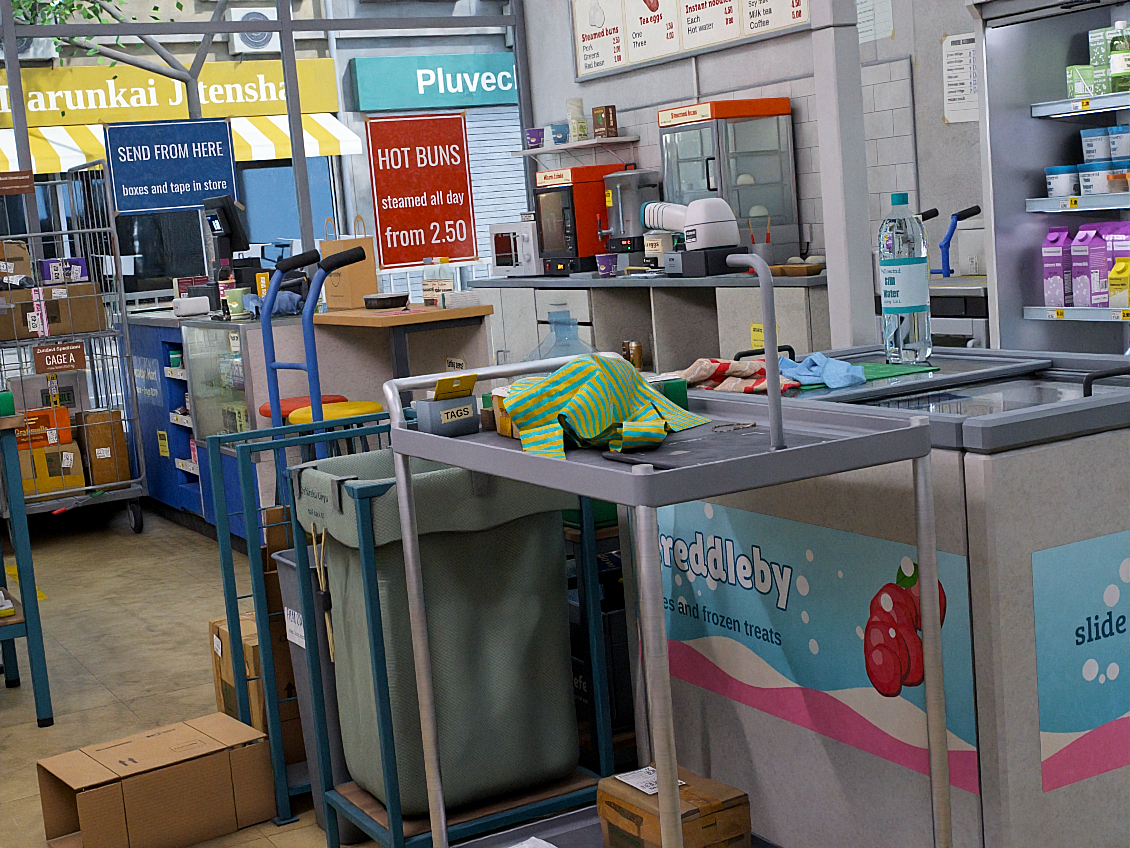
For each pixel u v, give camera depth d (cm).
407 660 275.2
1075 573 221.9
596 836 266.9
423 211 810.0
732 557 269.4
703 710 284.6
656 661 188.9
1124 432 224.6
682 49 701.4
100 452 665.7
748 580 266.2
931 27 566.8
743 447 207.1
